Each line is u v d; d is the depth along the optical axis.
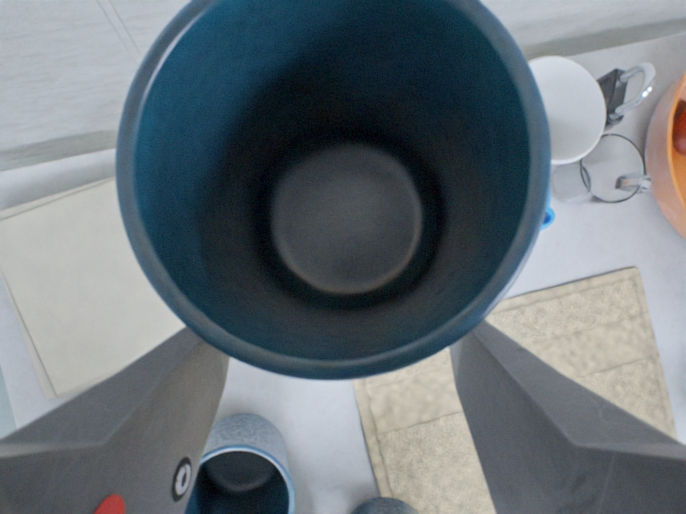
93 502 0.069
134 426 0.078
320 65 0.125
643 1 0.477
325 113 0.159
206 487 0.395
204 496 0.380
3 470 0.053
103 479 0.071
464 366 0.112
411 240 0.181
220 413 0.429
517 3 0.410
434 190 0.174
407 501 0.447
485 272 0.092
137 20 0.299
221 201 0.136
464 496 0.455
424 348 0.086
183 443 0.097
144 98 0.090
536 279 0.475
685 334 0.498
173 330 0.396
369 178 0.182
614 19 0.506
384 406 0.446
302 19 0.104
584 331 0.477
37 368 0.382
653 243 0.495
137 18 0.297
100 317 0.388
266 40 0.107
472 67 0.098
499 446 0.096
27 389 0.406
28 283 0.381
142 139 0.092
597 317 0.480
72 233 0.387
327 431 0.442
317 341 0.102
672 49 0.504
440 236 0.165
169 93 0.096
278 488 0.386
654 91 0.500
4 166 0.487
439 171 0.156
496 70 0.091
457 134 0.124
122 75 0.363
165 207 0.100
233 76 0.112
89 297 0.387
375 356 0.087
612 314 0.482
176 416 0.093
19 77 0.330
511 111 0.092
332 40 0.114
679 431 0.494
